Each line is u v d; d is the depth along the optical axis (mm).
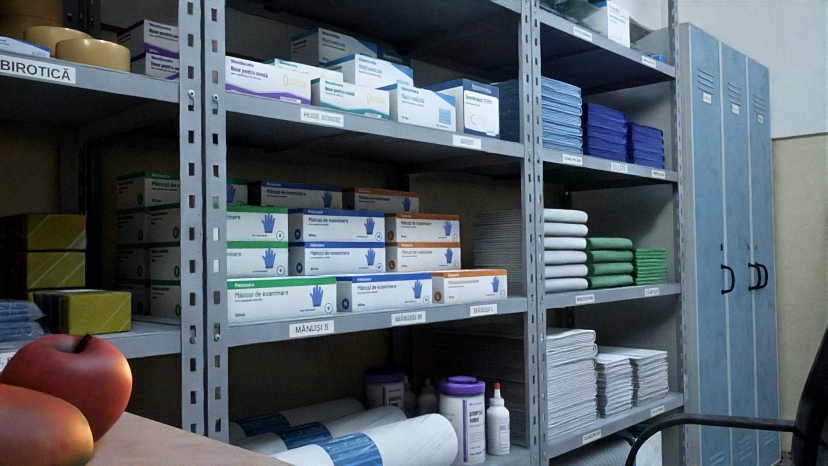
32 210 1384
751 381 2867
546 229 1865
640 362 2240
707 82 2617
